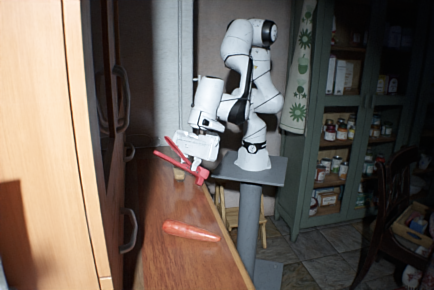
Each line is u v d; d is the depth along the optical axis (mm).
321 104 1931
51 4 324
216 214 943
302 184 2102
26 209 396
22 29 325
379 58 1922
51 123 369
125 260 737
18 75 341
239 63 1151
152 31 1308
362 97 1988
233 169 1571
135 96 1385
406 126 2167
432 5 1882
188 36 1351
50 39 337
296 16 1988
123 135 1220
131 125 1424
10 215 393
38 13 324
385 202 1544
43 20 328
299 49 1799
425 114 2162
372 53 1897
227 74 2119
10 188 382
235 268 722
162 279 682
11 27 321
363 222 2504
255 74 1406
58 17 331
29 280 433
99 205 423
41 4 322
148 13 1279
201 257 757
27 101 353
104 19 704
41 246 419
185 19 1323
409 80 2039
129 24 1276
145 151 1410
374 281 1865
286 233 2376
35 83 349
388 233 1548
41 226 410
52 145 378
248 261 1764
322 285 1855
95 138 430
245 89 1123
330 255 2126
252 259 1771
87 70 384
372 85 1977
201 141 1037
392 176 1520
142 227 867
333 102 1948
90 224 428
